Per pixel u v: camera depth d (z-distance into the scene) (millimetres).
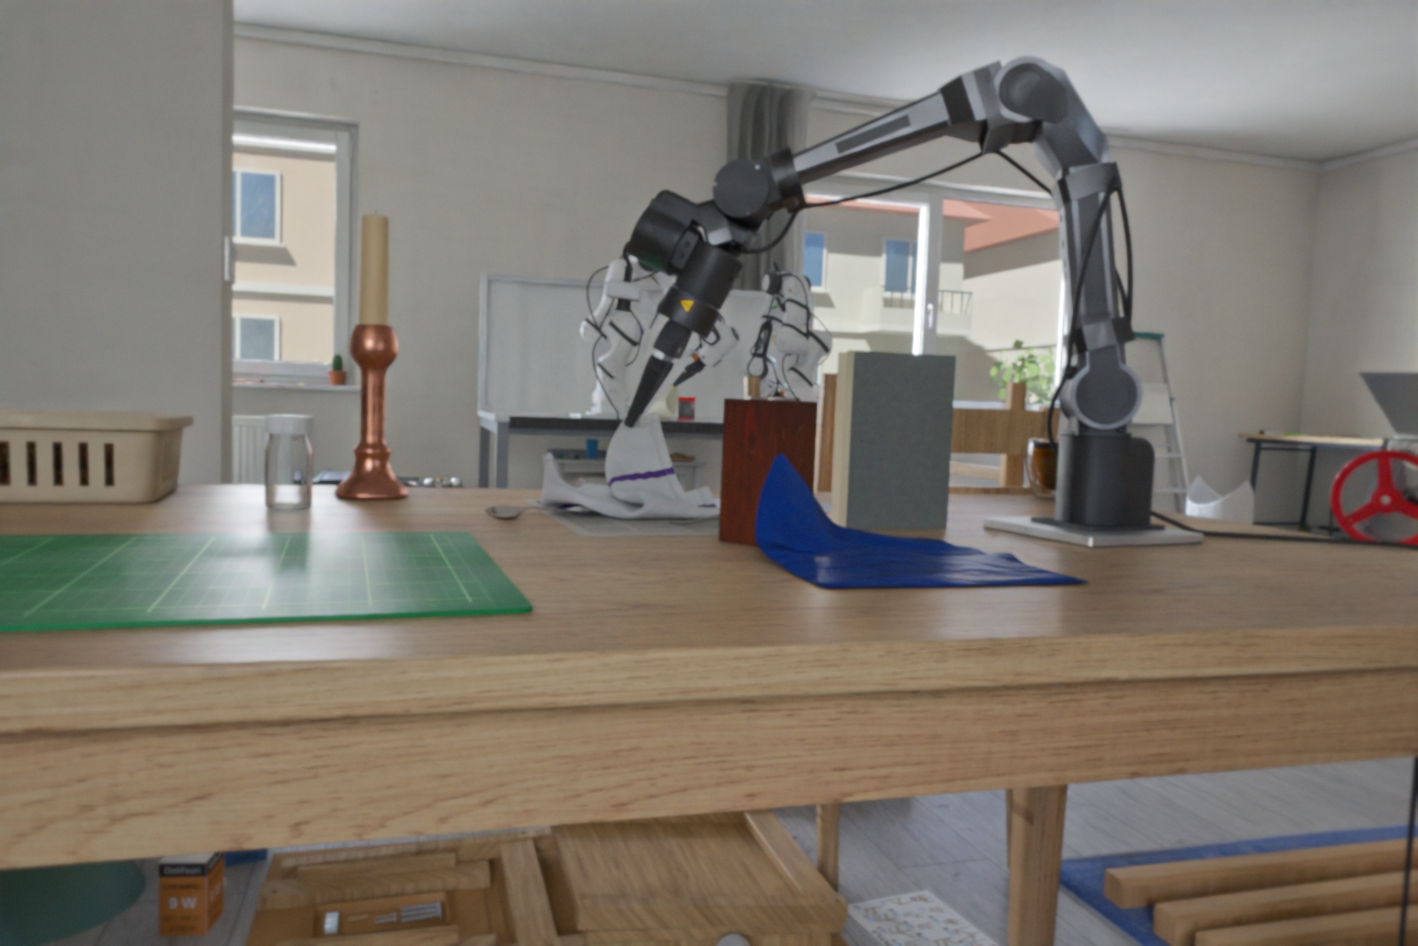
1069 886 1842
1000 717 562
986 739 560
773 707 523
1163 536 897
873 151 958
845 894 1788
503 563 668
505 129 5227
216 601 504
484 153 5208
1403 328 6094
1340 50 4640
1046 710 570
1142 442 947
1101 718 580
